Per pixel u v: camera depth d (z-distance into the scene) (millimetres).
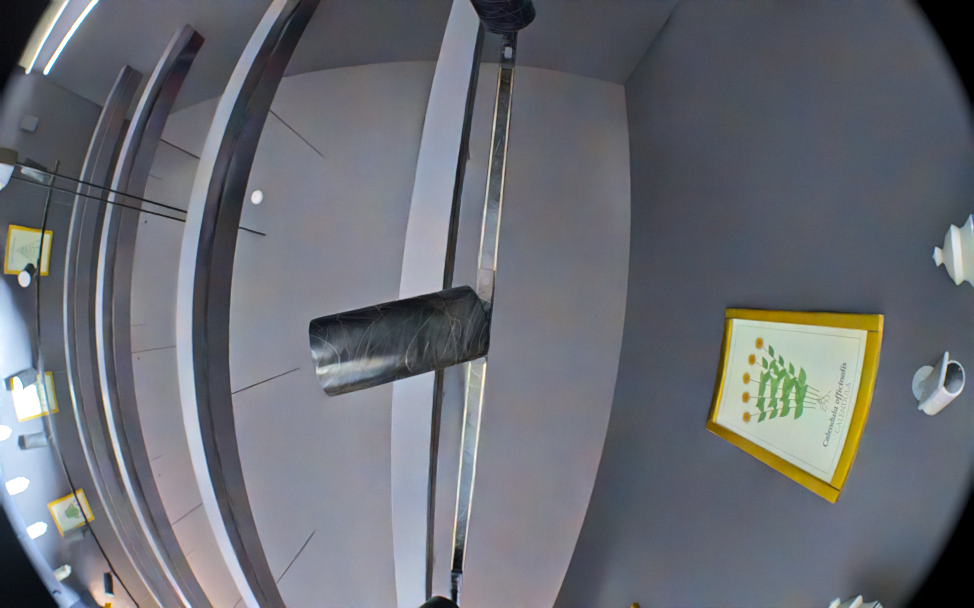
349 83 1920
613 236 1920
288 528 1920
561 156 1920
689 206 1235
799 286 605
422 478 900
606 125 1920
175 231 1920
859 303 382
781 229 679
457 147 900
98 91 926
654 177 1576
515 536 1920
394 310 448
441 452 1920
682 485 1001
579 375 1920
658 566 930
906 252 230
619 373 1886
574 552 1895
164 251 1920
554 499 1920
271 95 1122
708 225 1092
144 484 1033
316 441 1920
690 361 1158
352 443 1920
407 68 1920
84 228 1031
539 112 1920
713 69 894
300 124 1920
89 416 1033
